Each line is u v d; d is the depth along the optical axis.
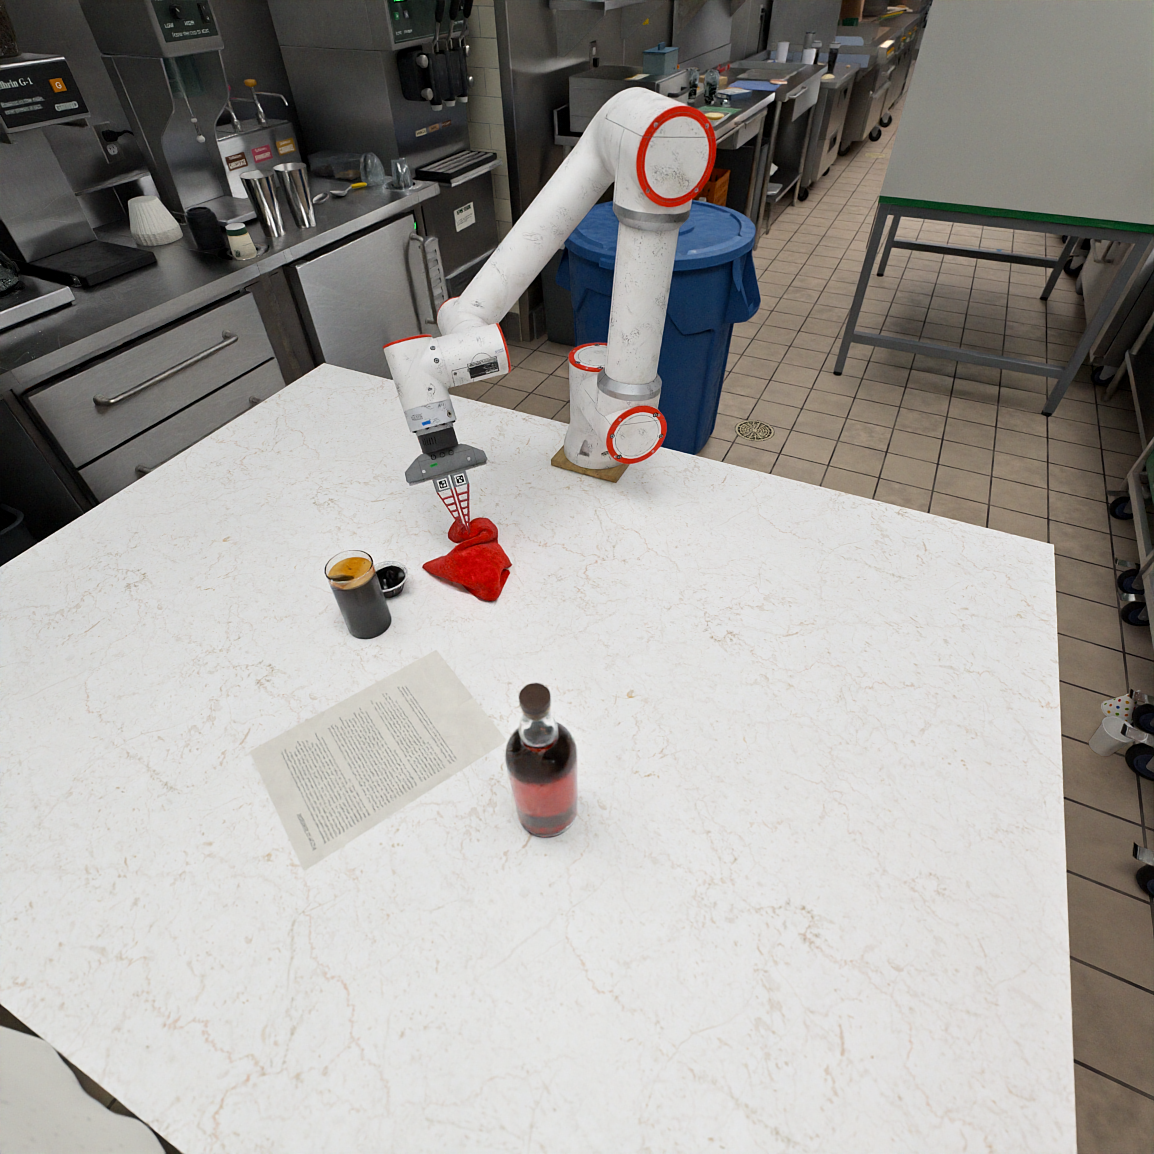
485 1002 0.699
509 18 2.658
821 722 0.938
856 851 0.807
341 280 2.316
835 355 3.446
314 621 1.090
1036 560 1.168
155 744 0.929
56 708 0.975
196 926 0.757
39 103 1.640
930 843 0.813
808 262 4.395
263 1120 0.633
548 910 0.764
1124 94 2.229
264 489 1.351
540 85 2.981
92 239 2.063
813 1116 0.628
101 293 1.839
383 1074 0.657
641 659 1.023
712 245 2.196
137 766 0.905
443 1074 0.656
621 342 1.067
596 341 2.448
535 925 0.753
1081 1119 1.242
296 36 2.503
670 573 1.158
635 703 0.966
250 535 1.249
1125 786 1.715
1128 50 2.161
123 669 1.025
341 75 2.523
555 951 0.733
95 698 0.987
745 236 2.254
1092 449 2.802
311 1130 0.627
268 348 2.155
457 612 1.100
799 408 3.075
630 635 1.058
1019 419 2.979
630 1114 0.632
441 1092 0.646
